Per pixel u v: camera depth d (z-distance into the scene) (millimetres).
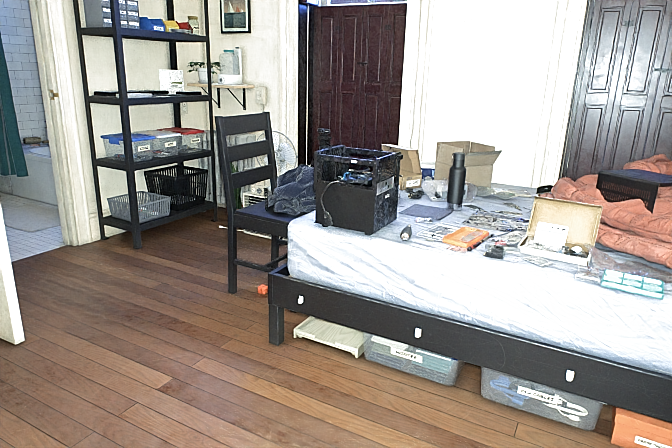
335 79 3644
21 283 2652
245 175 2551
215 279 2773
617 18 2728
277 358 2035
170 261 3009
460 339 1697
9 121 4013
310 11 3563
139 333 2193
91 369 1925
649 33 2675
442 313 1747
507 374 1728
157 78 3572
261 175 2667
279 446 1561
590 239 1749
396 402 1785
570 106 2769
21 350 2038
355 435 1618
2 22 4331
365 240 1841
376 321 1847
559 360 1548
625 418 1571
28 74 4593
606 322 1486
